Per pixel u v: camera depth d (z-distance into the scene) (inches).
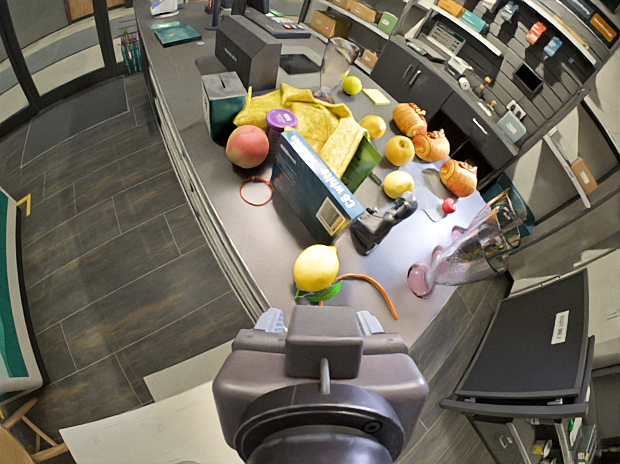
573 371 19.13
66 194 41.74
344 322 3.89
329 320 3.97
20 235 31.37
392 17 54.81
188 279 44.77
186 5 33.55
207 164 16.62
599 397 15.30
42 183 39.55
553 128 37.89
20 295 25.08
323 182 12.63
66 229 38.56
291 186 15.46
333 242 15.58
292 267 14.95
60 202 40.25
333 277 13.17
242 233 15.03
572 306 30.35
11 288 22.15
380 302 15.47
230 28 19.74
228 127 17.28
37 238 34.00
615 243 29.45
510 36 38.30
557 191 47.41
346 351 3.31
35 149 41.69
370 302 15.28
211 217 24.49
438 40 57.20
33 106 42.74
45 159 42.35
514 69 43.19
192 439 11.52
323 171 13.00
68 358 27.12
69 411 21.27
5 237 24.22
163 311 40.14
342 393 2.67
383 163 22.15
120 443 9.02
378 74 68.68
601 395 14.95
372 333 5.41
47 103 47.96
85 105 55.03
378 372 3.49
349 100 26.08
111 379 29.56
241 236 14.92
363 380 3.29
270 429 2.45
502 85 49.00
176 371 35.18
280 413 2.45
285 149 13.97
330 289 13.54
